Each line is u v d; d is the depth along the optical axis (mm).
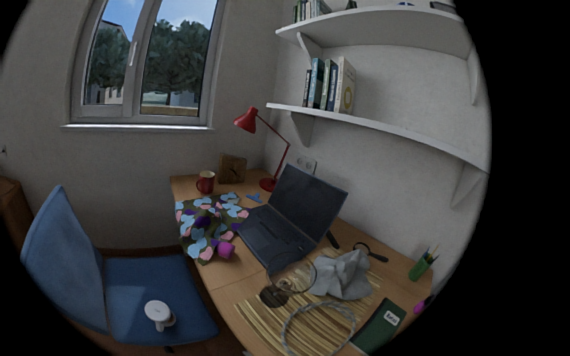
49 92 342
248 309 215
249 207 674
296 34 633
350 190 590
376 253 333
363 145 550
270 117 1115
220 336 347
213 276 312
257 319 185
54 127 406
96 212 621
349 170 606
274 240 464
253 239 464
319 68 580
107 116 630
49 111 366
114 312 149
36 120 304
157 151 779
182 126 845
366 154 536
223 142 977
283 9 925
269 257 388
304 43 624
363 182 537
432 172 246
